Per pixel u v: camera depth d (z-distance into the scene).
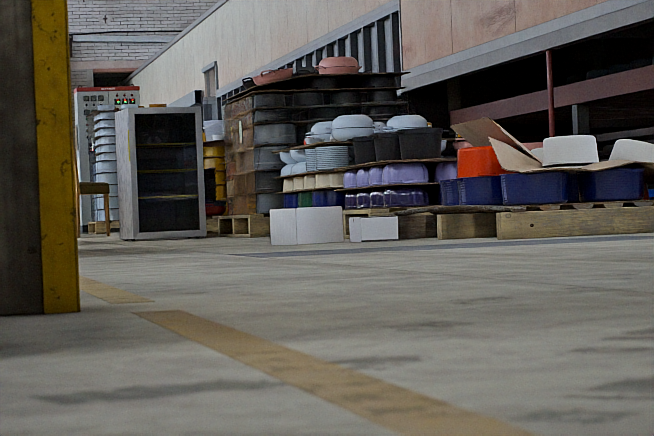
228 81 20.806
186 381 1.357
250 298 2.678
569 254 4.265
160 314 2.323
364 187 8.163
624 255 4.011
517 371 1.327
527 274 3.155
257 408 1.147
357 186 8.359
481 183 6.978
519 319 1.927
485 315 2.022
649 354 1.425
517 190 6.609
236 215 10.583
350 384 1.275
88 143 20.761
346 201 8.610
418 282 3.006
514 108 11.282
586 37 8.999
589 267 3.367
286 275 3.621
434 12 11.773
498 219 6.471
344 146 8.970
